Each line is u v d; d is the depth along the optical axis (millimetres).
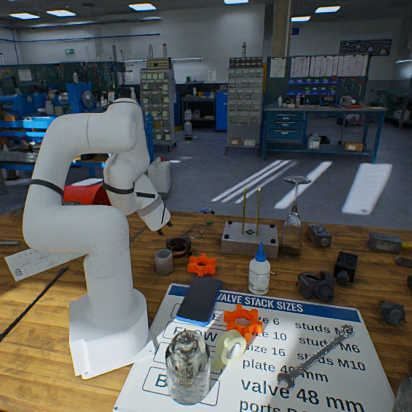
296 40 10481
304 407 455
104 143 563
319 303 668
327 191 3707
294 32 8860
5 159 3872
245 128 5695
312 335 582
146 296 699
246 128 5691
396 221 2901
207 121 8791
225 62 8162
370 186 3853
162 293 708
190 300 668
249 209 3228
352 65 5025
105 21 8318
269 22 9983
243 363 527
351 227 1007
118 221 482
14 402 482
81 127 556
